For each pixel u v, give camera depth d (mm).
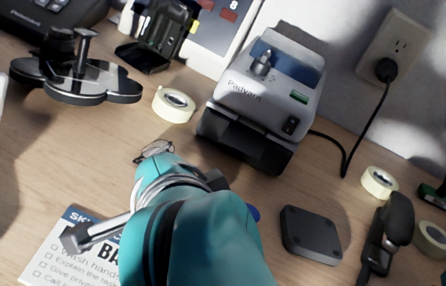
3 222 428
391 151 927
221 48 826
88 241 391
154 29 795
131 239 266
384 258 614
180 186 341
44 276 400
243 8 814
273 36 743
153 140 627
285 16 866
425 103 877
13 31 682
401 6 819
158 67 768
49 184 489
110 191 519
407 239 577
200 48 828
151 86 735
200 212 259
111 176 539
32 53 632
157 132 645
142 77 745
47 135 547
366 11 834
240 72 631
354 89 894
